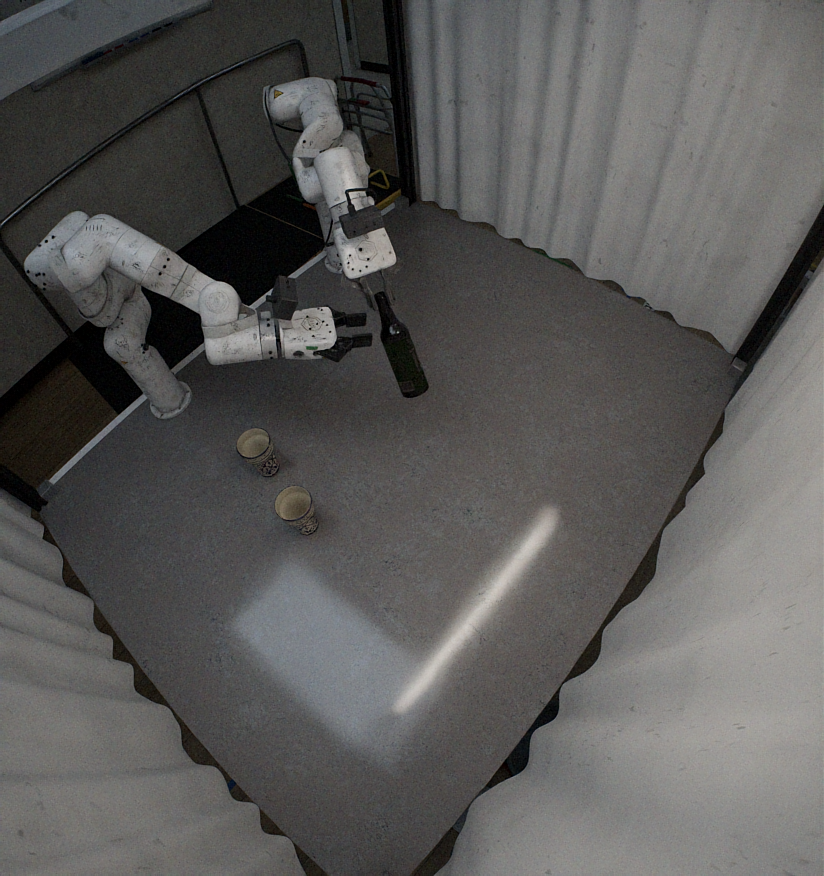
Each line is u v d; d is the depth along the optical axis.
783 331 0.925
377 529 1.092
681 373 1.272
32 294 2.273
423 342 1.368
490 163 1.445
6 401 2.422
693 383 1.253
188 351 2.513
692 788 0.234
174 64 2.192
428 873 1.328
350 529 1.095
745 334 1.229
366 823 0.781
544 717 1.577
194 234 2.956
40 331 2.419
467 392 1.272
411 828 0.774
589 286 1.460
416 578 1.030
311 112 0.925
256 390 1.314
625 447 1.164
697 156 1.004
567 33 0.985
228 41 2.339
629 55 0.923
